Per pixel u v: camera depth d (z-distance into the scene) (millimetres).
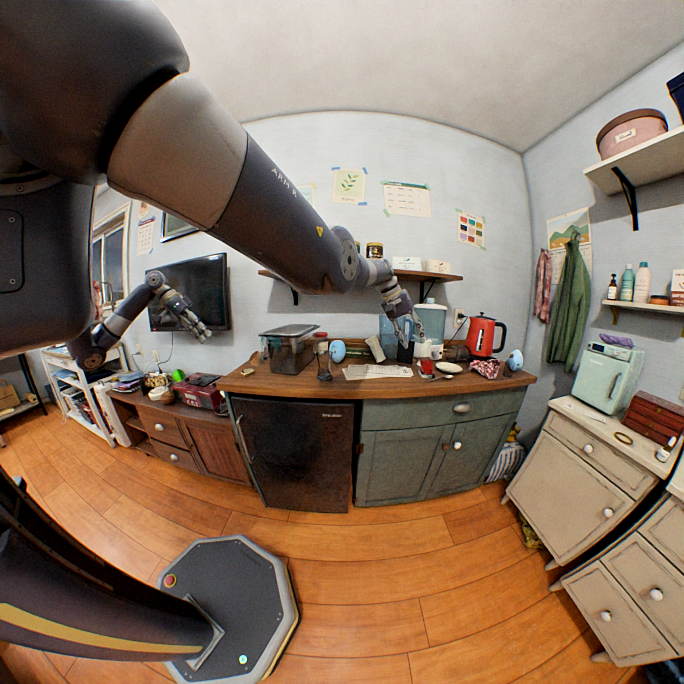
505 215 806
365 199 829
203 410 721
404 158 753
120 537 298
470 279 922
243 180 83
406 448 643
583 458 298
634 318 273
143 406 656
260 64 309
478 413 600
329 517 744
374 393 539
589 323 514
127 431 760
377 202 832
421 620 234
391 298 504
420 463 668
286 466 642
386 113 661
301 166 775
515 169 702
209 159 61
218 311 860
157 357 1049
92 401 682
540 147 495
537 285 835
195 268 801
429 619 231
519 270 891
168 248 867
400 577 419
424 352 708
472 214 823
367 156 757
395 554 528
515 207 783
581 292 487
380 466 667
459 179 769
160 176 52
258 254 143
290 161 764
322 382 587
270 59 294
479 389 540
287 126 691
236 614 176
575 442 350
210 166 64
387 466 668
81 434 715
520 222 807
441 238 871
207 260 793
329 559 519
